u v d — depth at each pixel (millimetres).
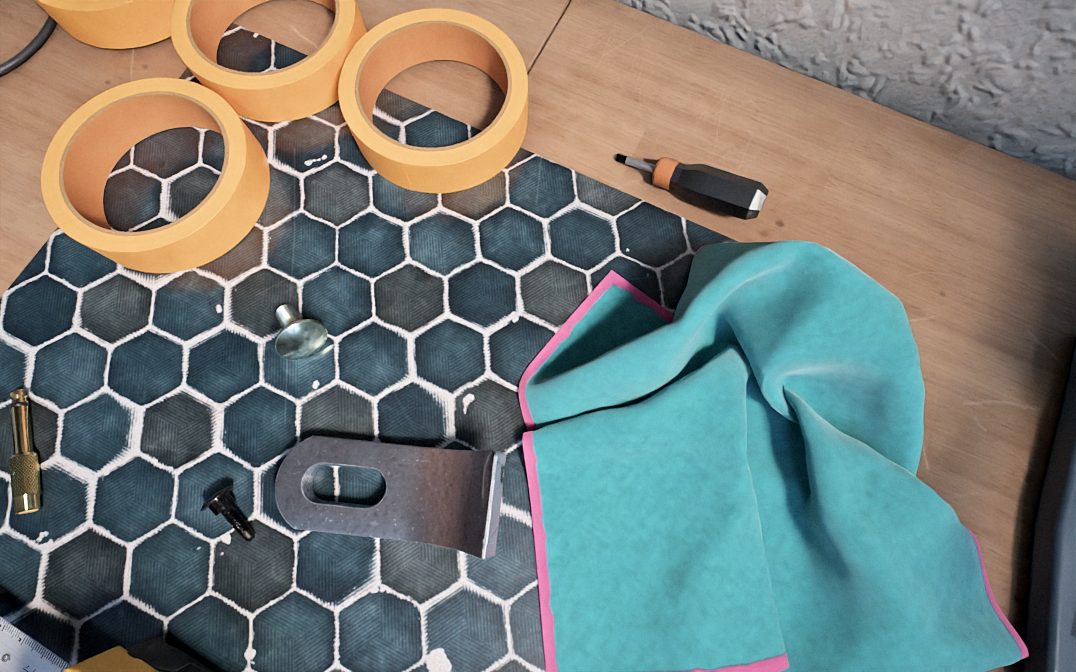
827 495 216
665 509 236
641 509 237
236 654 222
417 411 250
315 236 273
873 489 217
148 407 249
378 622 226
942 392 258
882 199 286
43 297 262
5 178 281
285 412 249
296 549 233
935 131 298
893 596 202
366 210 278
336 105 295
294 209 277
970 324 267
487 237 275
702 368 231
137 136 283
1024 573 236
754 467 240
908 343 209
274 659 221
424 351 258
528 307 265
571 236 275
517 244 274
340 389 252
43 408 248
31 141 287
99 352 255
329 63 274
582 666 221
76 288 264
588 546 234
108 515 236
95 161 271
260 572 230
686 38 313
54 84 297
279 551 233
